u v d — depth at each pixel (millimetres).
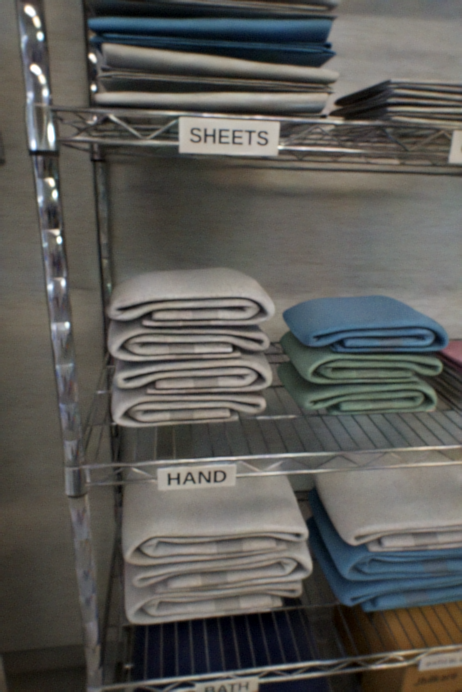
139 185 906
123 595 1195
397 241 1016
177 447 1117
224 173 919
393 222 1000
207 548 792
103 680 721
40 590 1207
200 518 811
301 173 939
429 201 995
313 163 936
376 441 1191
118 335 631
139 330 629
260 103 536
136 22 499
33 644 1266
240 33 517
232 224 955
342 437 1172
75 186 891
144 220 929
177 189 918
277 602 862
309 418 1140
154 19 501
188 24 504
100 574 1216
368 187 967
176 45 516
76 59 821
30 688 1250
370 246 1012
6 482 1087
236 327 657
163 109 542
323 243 995
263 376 676
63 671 1295
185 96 521
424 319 704
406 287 1056
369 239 1006
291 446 1161
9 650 1262
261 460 994
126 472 1122
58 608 1235
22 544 1151
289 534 823
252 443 1142
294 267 1004
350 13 854
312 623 1280
